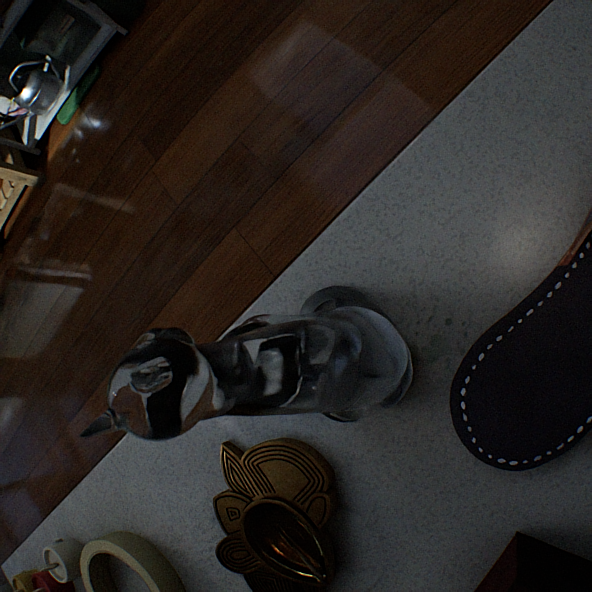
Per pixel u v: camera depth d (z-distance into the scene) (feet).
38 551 1.204
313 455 0.778
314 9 4.072
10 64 5.587
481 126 0.706
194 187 4.538
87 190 5.331
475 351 0.651
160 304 4.629
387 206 0.776
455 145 0.726
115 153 5.149
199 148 4.552
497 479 0.654
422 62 3.558
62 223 5.523
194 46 4.737
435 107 3.497
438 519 0.691
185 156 4.628
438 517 0.691
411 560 0.702
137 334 4.753
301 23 4.127
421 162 0.752
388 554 0.722
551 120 0.648
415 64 3.586
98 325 5.051
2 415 6.083
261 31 4.335
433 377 0.721
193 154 4.581
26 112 5.843
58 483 5.355
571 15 0.621
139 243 4.827
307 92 4.040
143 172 4.890
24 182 5.549
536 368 0.606
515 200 0.676
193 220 4.510
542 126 0.656
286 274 0.854
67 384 5.282
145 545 0.954
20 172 5.377
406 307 0.750
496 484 0.654
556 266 0.608
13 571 1.301
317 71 4.009
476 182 0.708
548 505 0.607
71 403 5.234
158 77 4.944
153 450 0.974
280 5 4.259
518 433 0.609
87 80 5.475
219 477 0.891
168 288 4.594
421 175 0.751
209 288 4.364
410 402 0.735
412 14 3.609
